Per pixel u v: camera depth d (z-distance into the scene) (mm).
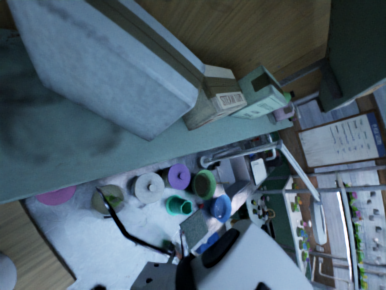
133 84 94
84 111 140
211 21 222
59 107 124
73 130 129
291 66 474
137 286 87
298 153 1256
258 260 60
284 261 62
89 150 136
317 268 1203
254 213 1359
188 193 595
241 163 1023
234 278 53
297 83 695
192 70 113
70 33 64
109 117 146
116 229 382
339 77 318
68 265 281
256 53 351
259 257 61
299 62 453
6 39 98
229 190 930
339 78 322
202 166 654
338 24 188
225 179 1017
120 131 163
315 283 899
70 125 128
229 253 60
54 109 121
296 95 978
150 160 181
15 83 101
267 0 195
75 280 272
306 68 409
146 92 99
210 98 180
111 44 69
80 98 123
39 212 275
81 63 83
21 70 105
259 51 344
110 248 356
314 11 227
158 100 105
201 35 250
